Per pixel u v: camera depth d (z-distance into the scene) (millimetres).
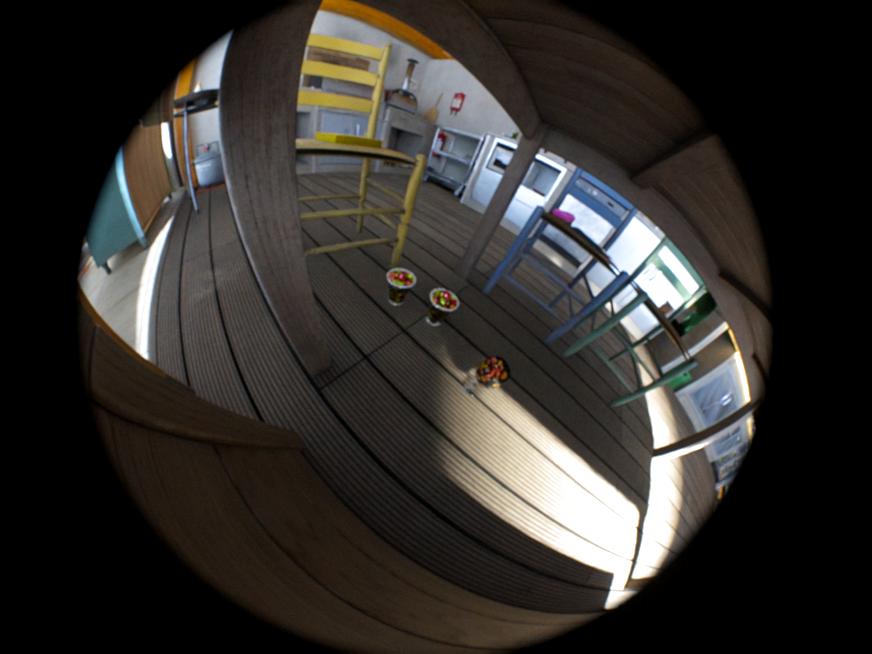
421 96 1928
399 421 414
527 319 842
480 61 135
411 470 346
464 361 583
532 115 314
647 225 914
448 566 209
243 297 476
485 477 368
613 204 1059
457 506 310
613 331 549
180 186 751
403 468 345
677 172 110
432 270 858
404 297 629
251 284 514
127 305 226
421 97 1940
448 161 2392
